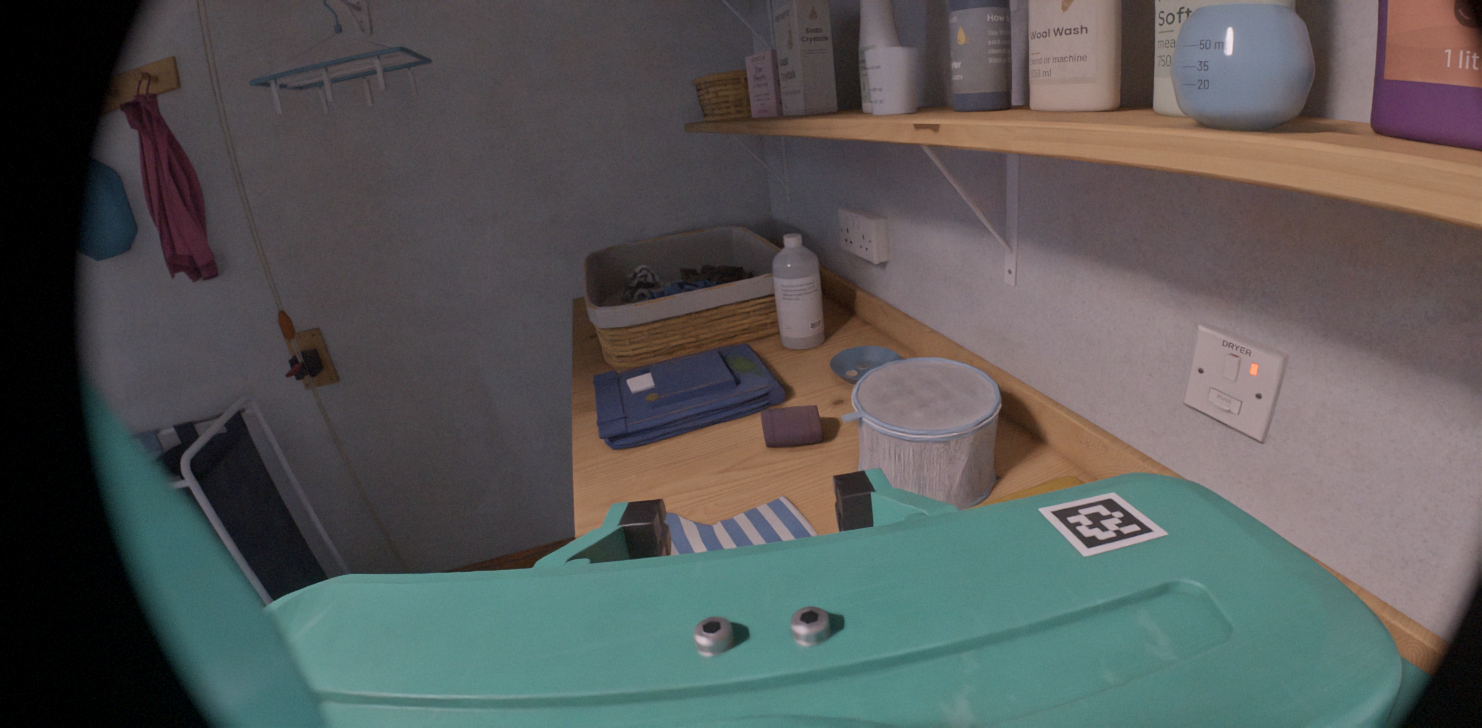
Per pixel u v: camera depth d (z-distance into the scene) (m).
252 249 1.104
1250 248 0.412
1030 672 0.066
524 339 1.460
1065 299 0.637
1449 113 0.171
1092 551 0.087
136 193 0.930
